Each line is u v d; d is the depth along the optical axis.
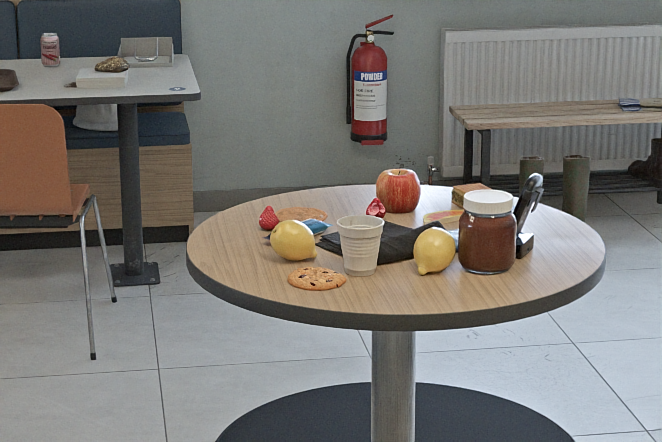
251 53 5.973
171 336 4.795
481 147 5.757
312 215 2.461
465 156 6.023
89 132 5.553
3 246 5.639
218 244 2.324
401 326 2.032
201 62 5.953
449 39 5.969
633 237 5.780
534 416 4.185
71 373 4.506
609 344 4.716
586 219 6.010
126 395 4.348
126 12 5.795
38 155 4.436
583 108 5.925
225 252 2.286
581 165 5.481
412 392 2.399
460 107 5.950
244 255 2.272
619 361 4.581
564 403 4.282
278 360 4.599
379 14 6.007
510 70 6.053
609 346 4.700
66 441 4.053
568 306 5.048
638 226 5.917
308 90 6.054
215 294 2.168
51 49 5.257
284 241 2.211
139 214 5.288
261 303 2.094
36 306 5.065
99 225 4.921
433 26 6.056
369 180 6.208
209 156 6.072
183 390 4.380
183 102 5.977
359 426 4.126
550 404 4.275
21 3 5.731
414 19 6.035
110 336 4.797
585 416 4.196
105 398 4.328
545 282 2.149
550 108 5.927
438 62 6.104
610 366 4.544
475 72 6.027
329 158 6.153
